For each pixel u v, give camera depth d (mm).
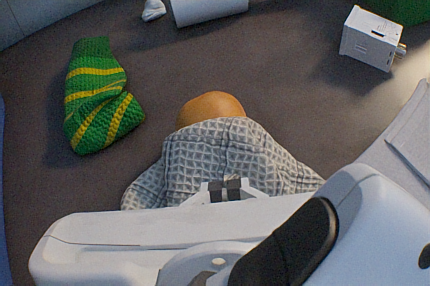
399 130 328
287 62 415
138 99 415
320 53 417
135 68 446
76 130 365
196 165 291
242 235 160
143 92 420
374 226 57
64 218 190
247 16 474
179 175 293
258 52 431
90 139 364
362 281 58
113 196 347
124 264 131
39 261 140
